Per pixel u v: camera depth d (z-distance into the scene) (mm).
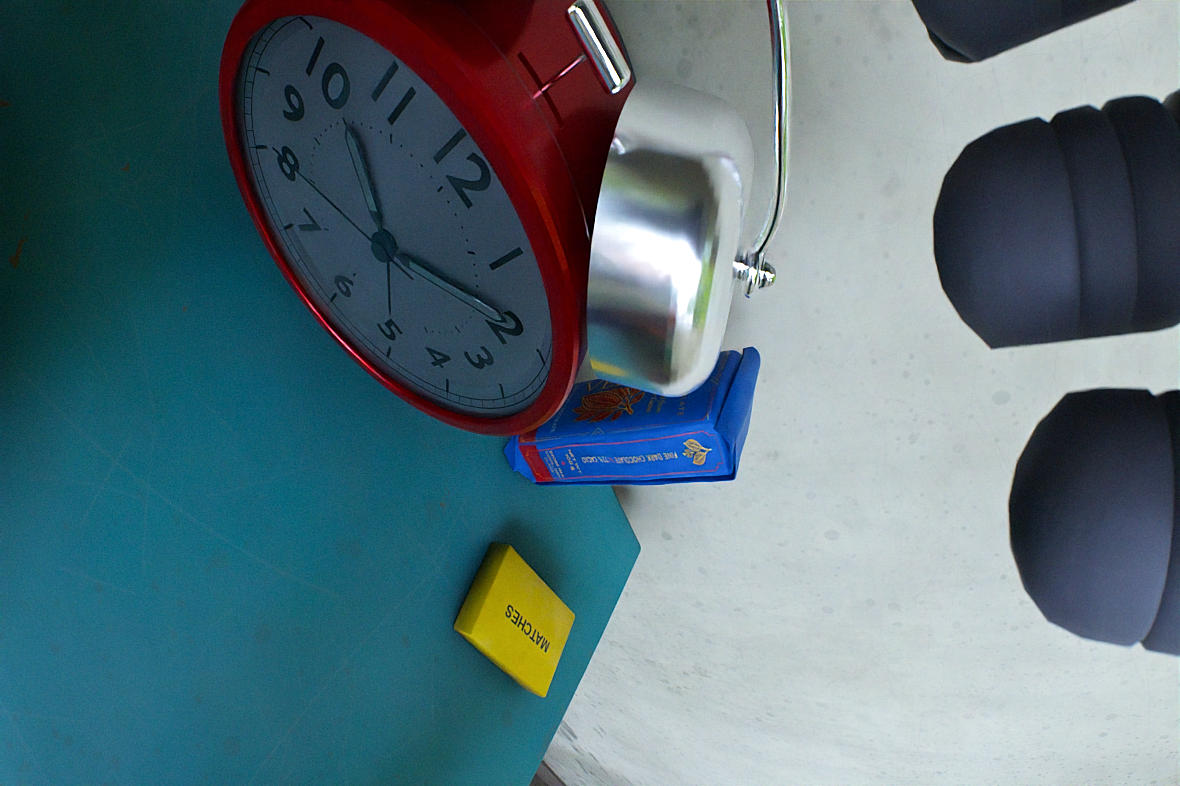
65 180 93
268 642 135
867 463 204
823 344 190
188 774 107
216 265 133
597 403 193
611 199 81
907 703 268
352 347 153
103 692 92
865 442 199
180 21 120
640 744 594
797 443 222
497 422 139
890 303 164
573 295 91
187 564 119
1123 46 75
